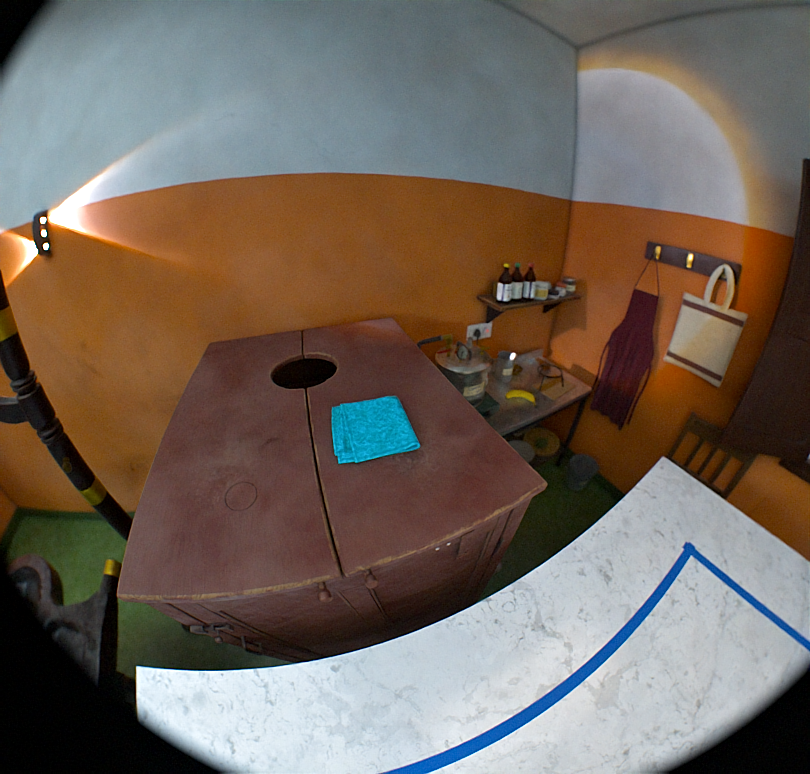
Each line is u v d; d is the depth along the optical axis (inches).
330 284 44.18
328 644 17.42
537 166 55.13
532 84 47.16
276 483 15.32
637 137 43.93
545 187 58.10
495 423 49.97
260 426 20.08
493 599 16.81
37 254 15.34
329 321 46.18
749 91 21.29
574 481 61.42
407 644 12.85
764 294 28.47
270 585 8.94
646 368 49.00
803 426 19.67
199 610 7.68
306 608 12.36
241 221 34.06
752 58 17.87
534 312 69.90
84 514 24.85
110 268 24.61
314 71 30.45
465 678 10.26
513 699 8.32
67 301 20.78
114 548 24.25
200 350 36.28
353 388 26.86
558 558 20.11
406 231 47.26
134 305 28.37
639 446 52.67
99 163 18.71
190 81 22.10
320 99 32.77
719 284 35.85
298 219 38.22
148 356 31.46
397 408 23.45
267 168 33.24
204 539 9.96
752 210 28.02
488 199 52.51
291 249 39.25
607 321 59.63
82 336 23.55
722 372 34.60
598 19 34.98
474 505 15.56
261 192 34.09
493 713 7.38
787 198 21.98
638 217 48.65
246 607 9.77
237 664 17.26
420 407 24.91
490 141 48.13
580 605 15.19
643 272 48.13
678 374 44.56
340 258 43.53
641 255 49.70
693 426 39.57
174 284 31.35
